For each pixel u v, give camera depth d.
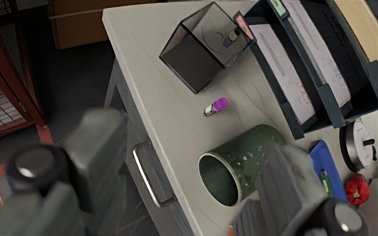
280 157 0.063
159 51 0.303
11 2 0.674
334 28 0.398
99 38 1.023
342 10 0.246
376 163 0.521
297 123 0.355
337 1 0.250
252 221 0.073
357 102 0.363
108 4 0.873
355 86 0.359
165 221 0.789
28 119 0.703
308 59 0.314
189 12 0.351
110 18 0.286
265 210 0.063
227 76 0.343
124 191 0.084
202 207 0.265
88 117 0.061
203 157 0.260
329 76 0.313
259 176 0.074
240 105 0.337
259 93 0.364
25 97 0.553
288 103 0.358
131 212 0.903
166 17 0.327
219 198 0.262
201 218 0.260
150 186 0.325
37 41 0.921
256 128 0.274
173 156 0.269
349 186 0.375
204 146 0.290
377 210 0.337
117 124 0.063
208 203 0.270
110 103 0.560
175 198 0.333
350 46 0.415
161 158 0.276
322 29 0.361
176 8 0.342
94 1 0.822
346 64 0.367
